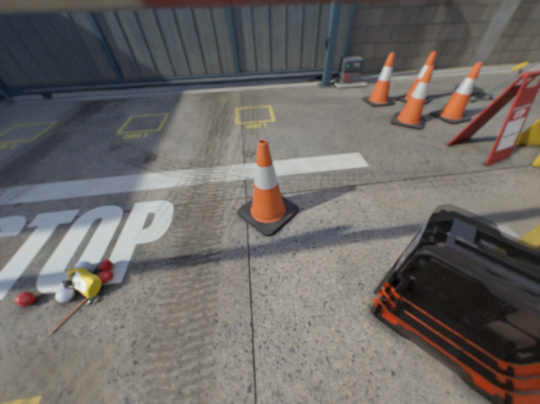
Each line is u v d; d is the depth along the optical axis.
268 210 1.226
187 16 2.496
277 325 0.903
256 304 0.965
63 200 1.467
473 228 0.580
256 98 2.764
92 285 0.962
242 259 1.126
